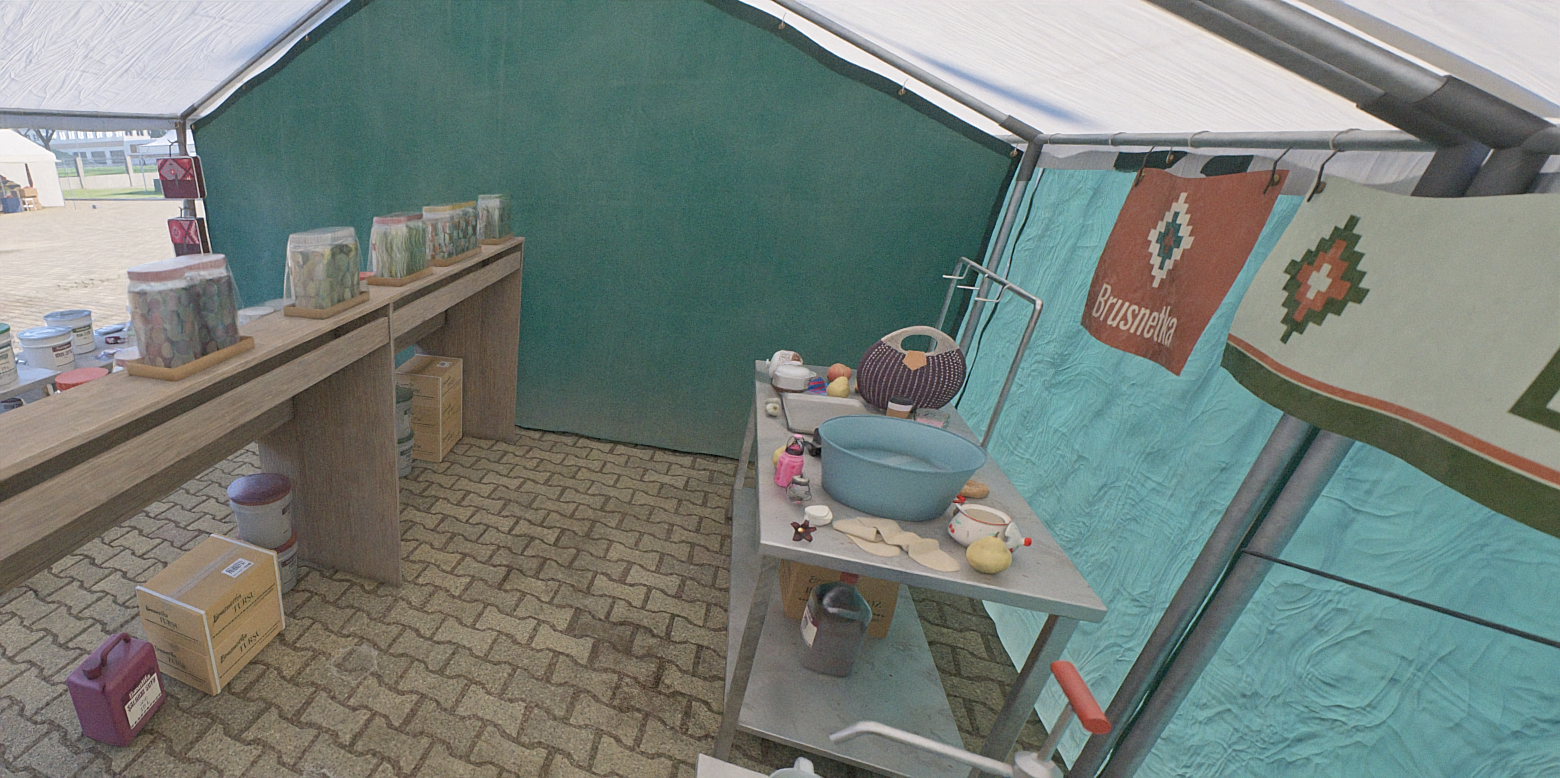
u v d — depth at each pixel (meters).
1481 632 0.973
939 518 1.644
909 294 3.042
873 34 2.542
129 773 1.959
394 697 2.198
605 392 3.891
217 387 1.851
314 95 3.993
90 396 1.380
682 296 3.499
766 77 2.975
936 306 3.030
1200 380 1.620
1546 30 0.816
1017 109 2.470
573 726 2.068
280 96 4.082
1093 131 2.219
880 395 2.250
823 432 1.793
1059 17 1.511
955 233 2.886
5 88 3.190
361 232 4.221
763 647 2.108
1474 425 0.940
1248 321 1.372
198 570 2.307
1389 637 1.090
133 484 1.339
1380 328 1.093
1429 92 0.982
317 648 2.428
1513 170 0.973
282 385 1.755
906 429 1.807
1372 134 1.200
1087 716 0.810
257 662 2.375
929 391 2.167
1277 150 1.466
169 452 1.416
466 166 3.719
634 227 3.478
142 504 1.975
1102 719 0.800
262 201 4.458
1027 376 2.481
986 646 2.331
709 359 3.555
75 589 2.809
